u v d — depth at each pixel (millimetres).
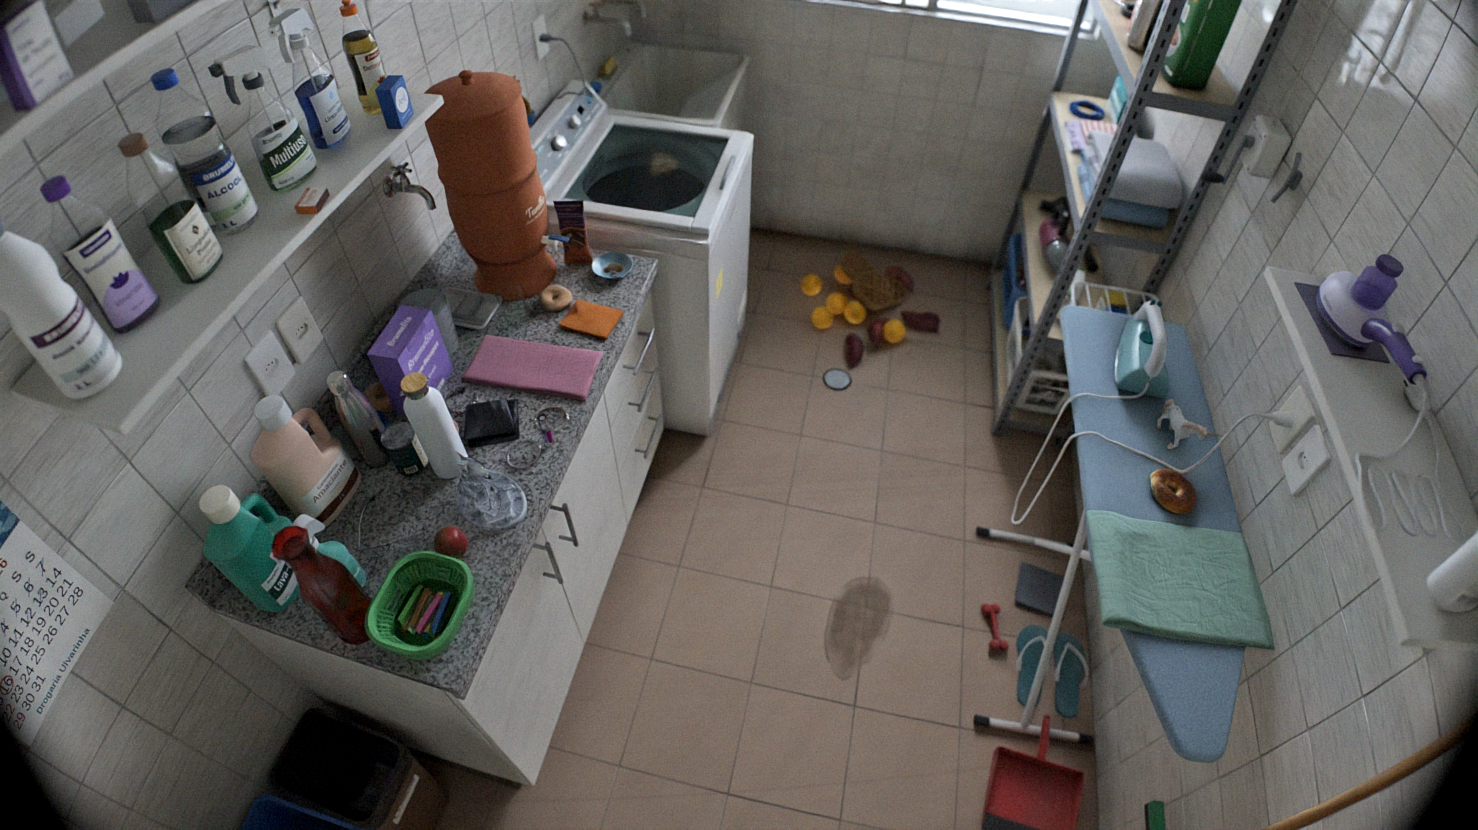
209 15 1050
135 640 1083
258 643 1351
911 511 2433
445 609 1222
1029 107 2801
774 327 3040
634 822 1771
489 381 1622
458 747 1571
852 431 2664
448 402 1591
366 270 1586
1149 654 1221
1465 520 809
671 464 2546
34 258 711
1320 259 1299
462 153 1511
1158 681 1186
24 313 717
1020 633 2124
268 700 1440
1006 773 1858
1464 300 903
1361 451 883
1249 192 1607
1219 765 1309
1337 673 1042
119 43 719
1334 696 1034
